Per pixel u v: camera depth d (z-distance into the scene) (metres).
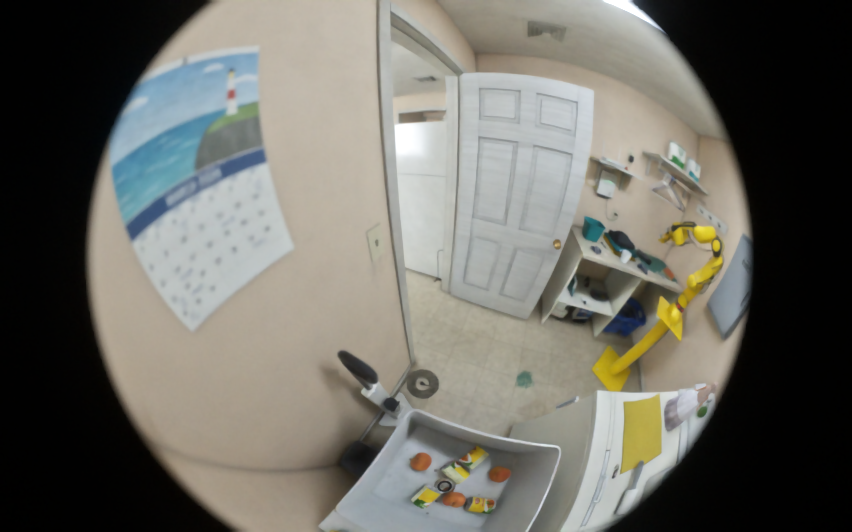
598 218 1.236
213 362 0.177
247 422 0.216
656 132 0.440
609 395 0.316
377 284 0.681
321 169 0.351
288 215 0.314
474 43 0.773
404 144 1.493
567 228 1.055
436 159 1.454
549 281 1.756
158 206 0.075
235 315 0.235
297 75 0.196
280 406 0.329
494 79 0.763
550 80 0.593
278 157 0.253
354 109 0.358
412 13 0.293
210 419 0.122
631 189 0.898
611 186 0.996
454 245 1.690
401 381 1.244
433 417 0.449
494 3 0.267
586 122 0.627
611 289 1.265
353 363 0.385
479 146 1.098
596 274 1.487
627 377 0.812
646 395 0.216
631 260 0.929
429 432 0.595
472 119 1.000
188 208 0.127
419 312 1.846
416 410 0.471
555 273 1.619
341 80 0.284
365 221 0.537
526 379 1.173
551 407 0.919
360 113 0.379
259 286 0.283
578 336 1.388
